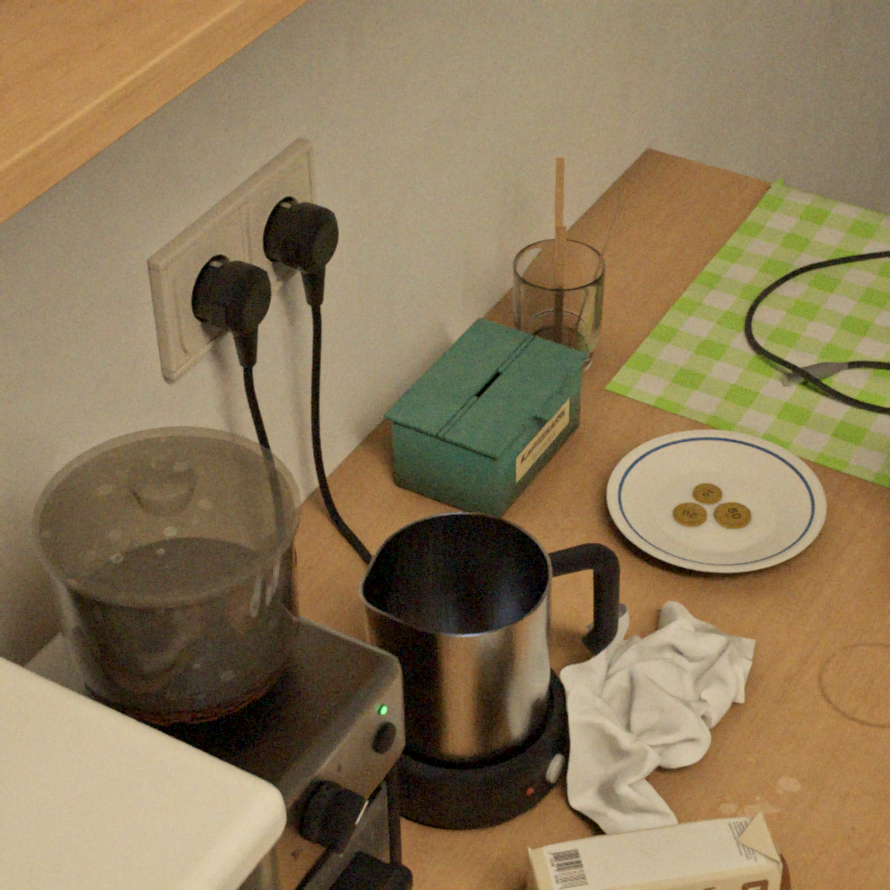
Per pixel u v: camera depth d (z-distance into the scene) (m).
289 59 1.157
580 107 1.549
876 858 1.106
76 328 1.057
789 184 2.093
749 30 1.833
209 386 1.194
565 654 1.232
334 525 1.328
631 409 1.420
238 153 1.141
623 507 1.314
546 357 1.366
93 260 1.051
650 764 1.112
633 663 1.201
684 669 1.188
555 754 1.124
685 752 1.138
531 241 1.548
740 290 1.532
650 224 1.607
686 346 1.477
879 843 1.114
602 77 1.568
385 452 1.386
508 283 1.535
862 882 1.093
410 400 1.331
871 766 1.158
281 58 1.149
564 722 1.128
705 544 1.297
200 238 1.116
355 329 1.336
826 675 1.215
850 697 1.201
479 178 1.430
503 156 1.454
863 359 1.462
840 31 2.080
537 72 1.459
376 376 1.386
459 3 1.319
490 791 1.100
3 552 1.063
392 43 1.257
